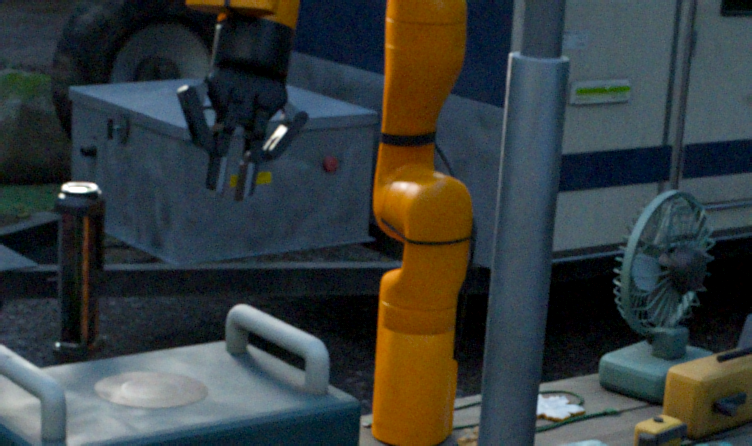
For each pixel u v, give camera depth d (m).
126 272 4.507
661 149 4.946
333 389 1.718
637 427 2.266
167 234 4.604
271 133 4.631
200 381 1.707
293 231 4.773
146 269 4.519
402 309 2.170
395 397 2.207
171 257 4.607
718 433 2.382
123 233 4.783
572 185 4.776
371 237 4.958
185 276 4.554
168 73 5.224
